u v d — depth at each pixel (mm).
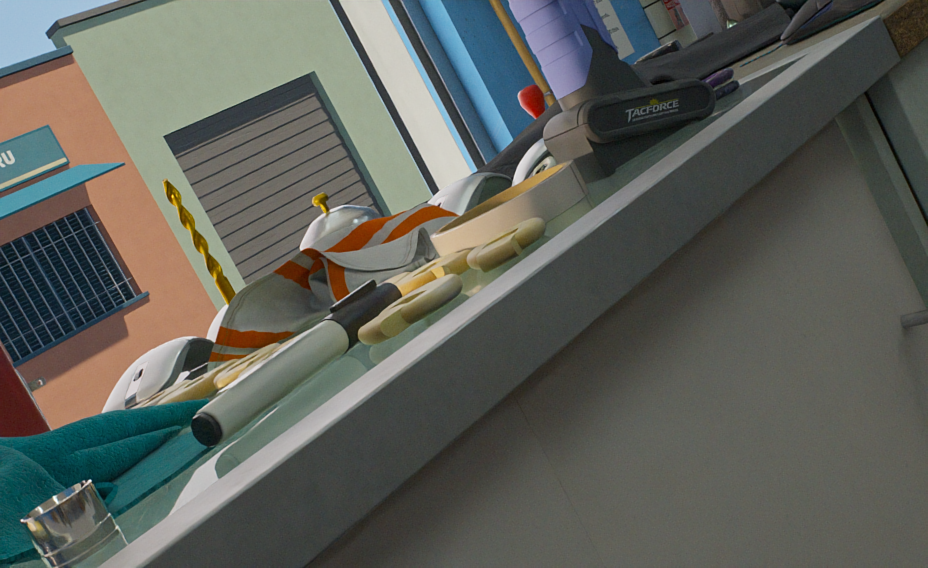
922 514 681
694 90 647
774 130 584
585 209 896
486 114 2851
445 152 2995
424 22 2826
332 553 398
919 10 733
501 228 573
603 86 632
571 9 628
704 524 549
